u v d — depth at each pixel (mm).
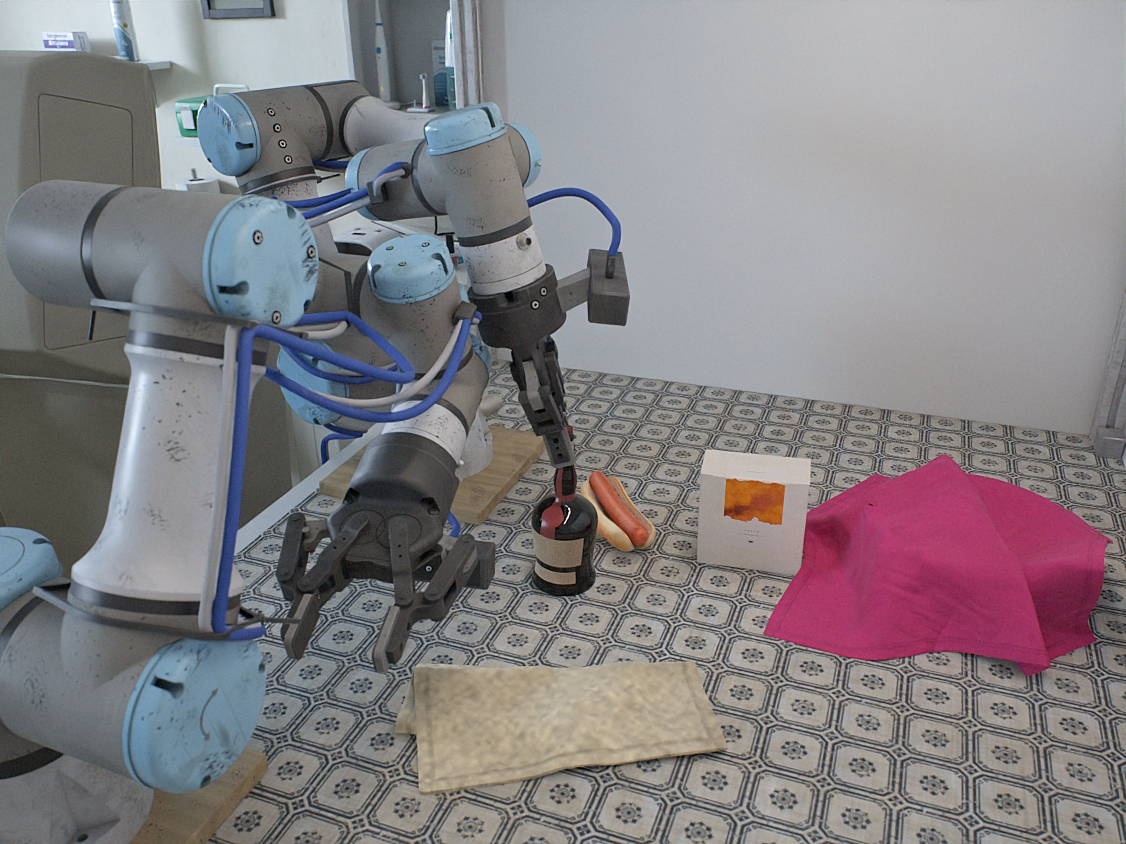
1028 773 685
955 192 1120
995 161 1092
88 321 1515
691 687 759
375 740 726
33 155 1404
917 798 666
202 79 2534
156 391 503
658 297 1309
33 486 1890
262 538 991
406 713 740
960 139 1096
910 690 766
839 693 765
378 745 721
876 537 853
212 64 2505
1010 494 912
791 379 1287
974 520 844
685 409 1267
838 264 1203
